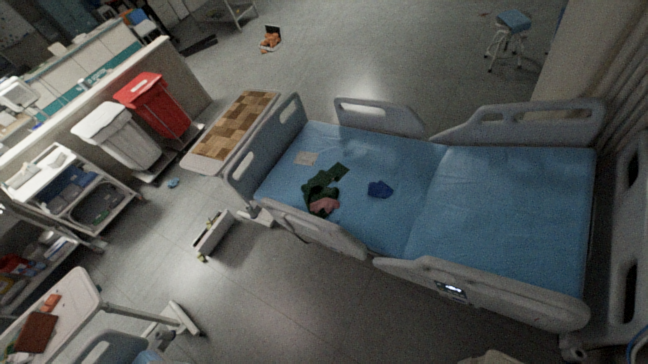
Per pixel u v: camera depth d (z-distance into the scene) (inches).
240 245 98.63
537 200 50.48
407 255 55.99
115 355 58.01
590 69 46.66
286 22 203.88
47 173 99.18
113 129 109.74
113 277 105.75
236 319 83.27
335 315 76.43
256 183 80.34
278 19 211.33
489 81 112.98
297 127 89.55
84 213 118.38
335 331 74.08
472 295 44.67
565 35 47.55
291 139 88.62
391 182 67.47
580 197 47.39
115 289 102.13
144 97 116.06
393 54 142.69
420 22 153.85
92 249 111.19
